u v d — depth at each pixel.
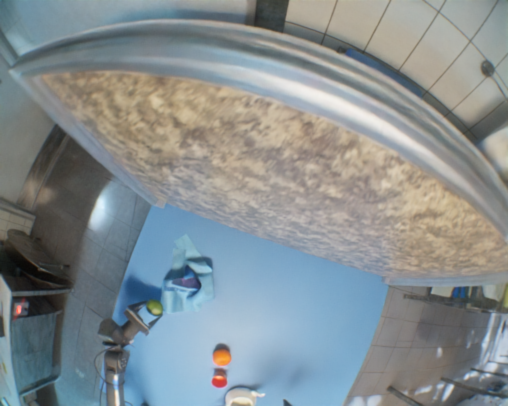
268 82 0.108
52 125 1.532
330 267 0.814
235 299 0.764
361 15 0.310
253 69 0.100
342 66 0.094
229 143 0.243
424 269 0.456
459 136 0.092
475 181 0.086
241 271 0.795
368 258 0.554
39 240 1.477
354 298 0.779
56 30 0.404
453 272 0.379
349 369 0.680
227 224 0.805
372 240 0.388
